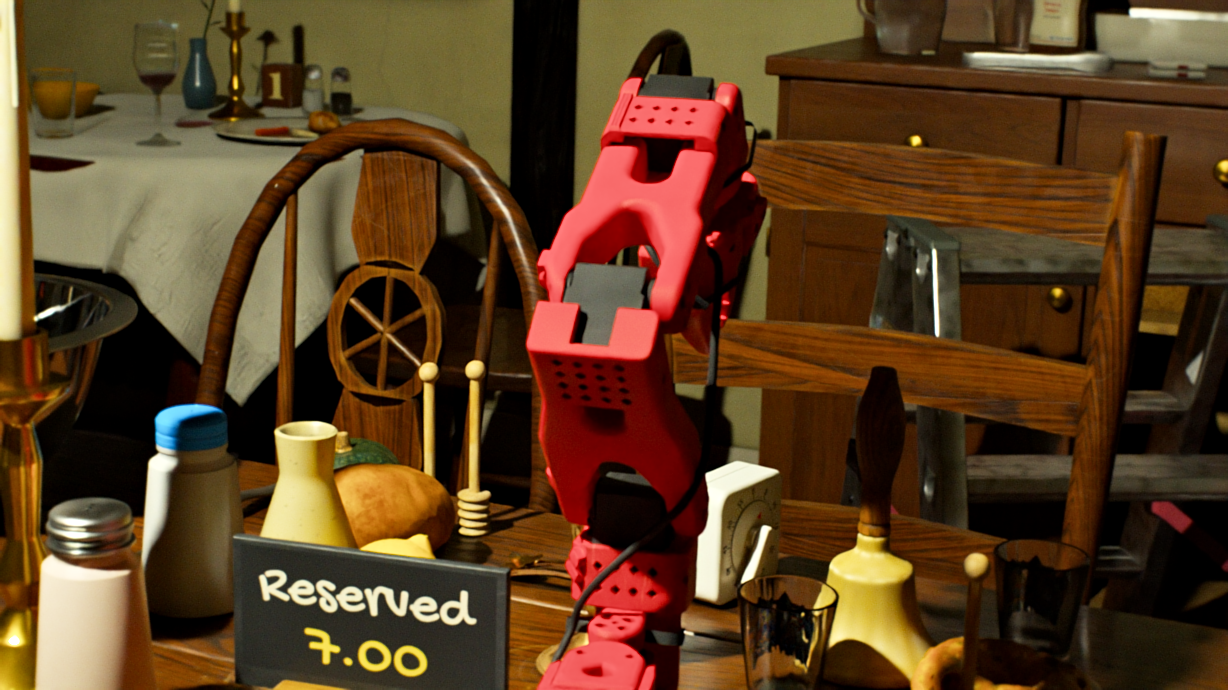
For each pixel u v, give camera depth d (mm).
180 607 1049
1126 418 2405
